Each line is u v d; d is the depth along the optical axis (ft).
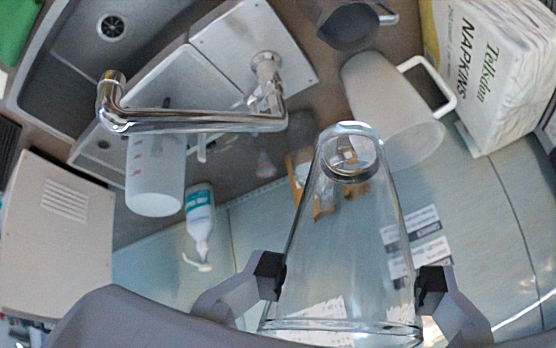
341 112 1.959
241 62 1.247
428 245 1.738
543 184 1.330
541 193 1.324
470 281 1.463
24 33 0.748
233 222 2.741
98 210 1.885
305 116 1.932
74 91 1.677
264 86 1.146
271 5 1.066
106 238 1.856
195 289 2.666
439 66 1.321
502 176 1.574
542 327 0.936
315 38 1.360
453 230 1.676
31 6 0.657
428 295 0.281
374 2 1.059
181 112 0.680
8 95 1.033
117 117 0.537
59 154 1.657
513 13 0.610
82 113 1.712
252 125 0.890
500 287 1.306
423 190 1.912
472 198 1.671
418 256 1.749
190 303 2.629
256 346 0.219
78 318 0.222
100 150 1.723
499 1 0.653
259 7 1.002
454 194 1.763
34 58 0.944
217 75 1.286
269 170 2.493
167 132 0.666
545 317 0.955
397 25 1.320
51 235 1.389
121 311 0.248
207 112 0.752
